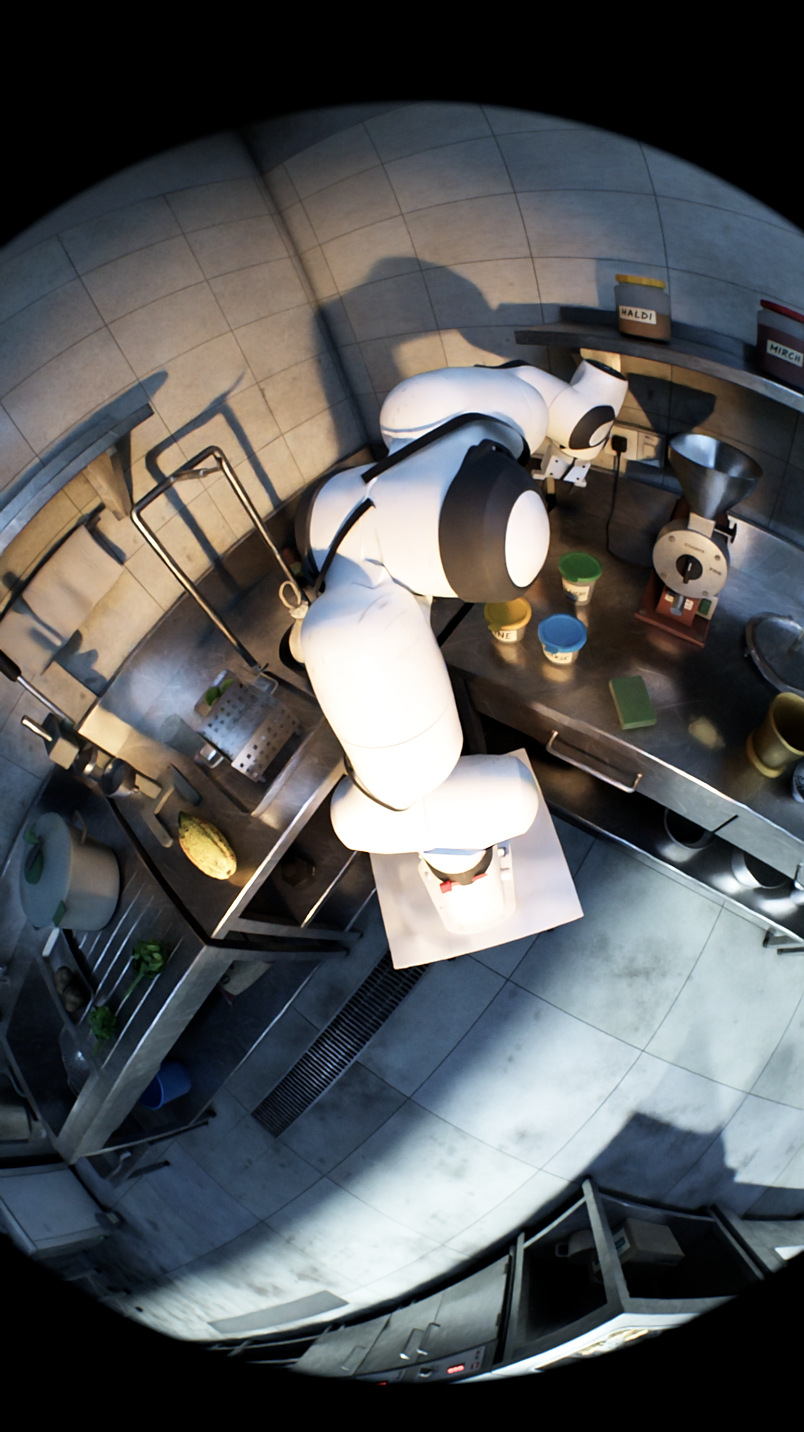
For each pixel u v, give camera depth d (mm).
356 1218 787
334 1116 1076
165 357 531
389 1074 1140
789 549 602
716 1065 833
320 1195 868
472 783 448
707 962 1048
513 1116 966
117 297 306
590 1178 726
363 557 275
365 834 465
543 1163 828
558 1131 891
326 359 865
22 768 738
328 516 276
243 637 1036
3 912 718
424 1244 673
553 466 581
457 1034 1173
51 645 668
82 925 656
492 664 802
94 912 674
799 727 497
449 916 737
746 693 633
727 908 1111
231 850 708
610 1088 931
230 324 581
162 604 943
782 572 665
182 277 375
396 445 260
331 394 968
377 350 817
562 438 431
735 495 374
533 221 272
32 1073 577
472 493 213
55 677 754
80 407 458
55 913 565
